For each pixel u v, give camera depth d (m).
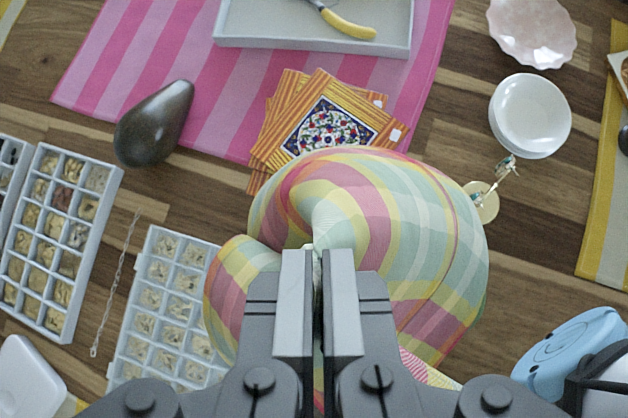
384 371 0.075
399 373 0.076
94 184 0.524
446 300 0.295
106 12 0.576
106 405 0.069
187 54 0.546
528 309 0.453
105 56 0.563
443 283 0.276
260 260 0.249
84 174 0.523
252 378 0.074
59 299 0.514
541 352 0.303
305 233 0.223
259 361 0.079
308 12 0.529
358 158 0.228
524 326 0.451
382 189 0.197
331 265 0.106
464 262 0.290
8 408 0.488
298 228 0.226
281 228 0.250
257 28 0.534
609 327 0.257
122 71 0.556
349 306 0.093
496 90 0.450
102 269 0.520
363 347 0.083
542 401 0.068
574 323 0.308
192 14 0.554
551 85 0.445
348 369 0.077
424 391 0.079
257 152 0.465
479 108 0.491
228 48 0.540
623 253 0.443
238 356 0.087
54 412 0.494
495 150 0.482
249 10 0.540
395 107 0.501
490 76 0.494
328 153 0.235
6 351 0.497
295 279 0.101
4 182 0.549
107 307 0.512
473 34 0.504
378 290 0.104
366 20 0.518
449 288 0.288
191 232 0.512
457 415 0.070
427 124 0.496
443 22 0.509
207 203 0.514
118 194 0.531
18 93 0.581
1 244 0.541
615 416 0.200
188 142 0.526
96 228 0.510
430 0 0.516
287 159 0.461
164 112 0.478
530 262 0.460
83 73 0.564
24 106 0.575
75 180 0.531
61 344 0.514
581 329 0.285
